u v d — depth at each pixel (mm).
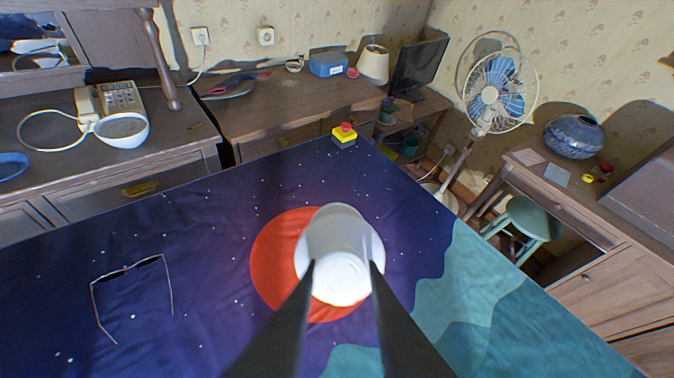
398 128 1659
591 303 1257
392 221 837
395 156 2075
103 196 799
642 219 1056
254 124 1028
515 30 1470
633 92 1213
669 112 1153
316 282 169
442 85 1924
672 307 1031
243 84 1129
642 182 1019
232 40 1181
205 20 1072
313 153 997
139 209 740
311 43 1426
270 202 819
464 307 684
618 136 1306
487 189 1451
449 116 1971
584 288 1263
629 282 1111
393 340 123
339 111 1205
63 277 599
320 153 1003
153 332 554
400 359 114
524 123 1604
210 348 550
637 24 1132
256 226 756
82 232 674
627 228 1068
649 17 1101
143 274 628
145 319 568
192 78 1183
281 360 112
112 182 788
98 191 781
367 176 956
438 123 1972
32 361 497
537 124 1554
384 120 1559
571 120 1266
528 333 663
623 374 630
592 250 1308
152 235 695
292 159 960
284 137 1121
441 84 1927
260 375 106
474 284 732
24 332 524
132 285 608
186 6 1006
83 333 536
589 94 1331
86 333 537
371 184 932
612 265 1134
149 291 605
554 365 622
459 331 643
